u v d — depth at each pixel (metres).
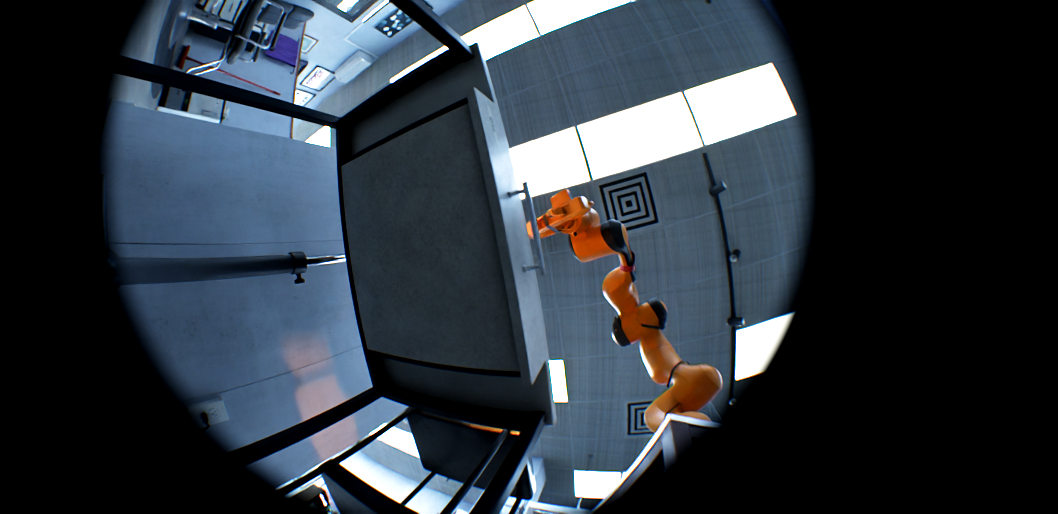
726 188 1.528
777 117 1.341
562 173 2.535
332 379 0.819
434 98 0.621
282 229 0.883
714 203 1.702
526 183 0.426
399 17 3.521
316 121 0.697
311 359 0.788
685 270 1.781
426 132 0.510
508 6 3.059
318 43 3.618
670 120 1.986
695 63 1.844
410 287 0.492
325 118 0.712
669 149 1.981
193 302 0.518
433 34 0.476
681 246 1.837
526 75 2.851
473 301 0.418
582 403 2.036
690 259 1.771
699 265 1.712
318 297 0.922
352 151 0.774
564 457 1.947
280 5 1.436
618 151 2.253
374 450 3.573
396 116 0.685
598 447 1.791
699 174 1.809
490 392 0.459
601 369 2.027
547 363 0.416
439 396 0.522
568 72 2.588
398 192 0.532
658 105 2.056
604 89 2.371
